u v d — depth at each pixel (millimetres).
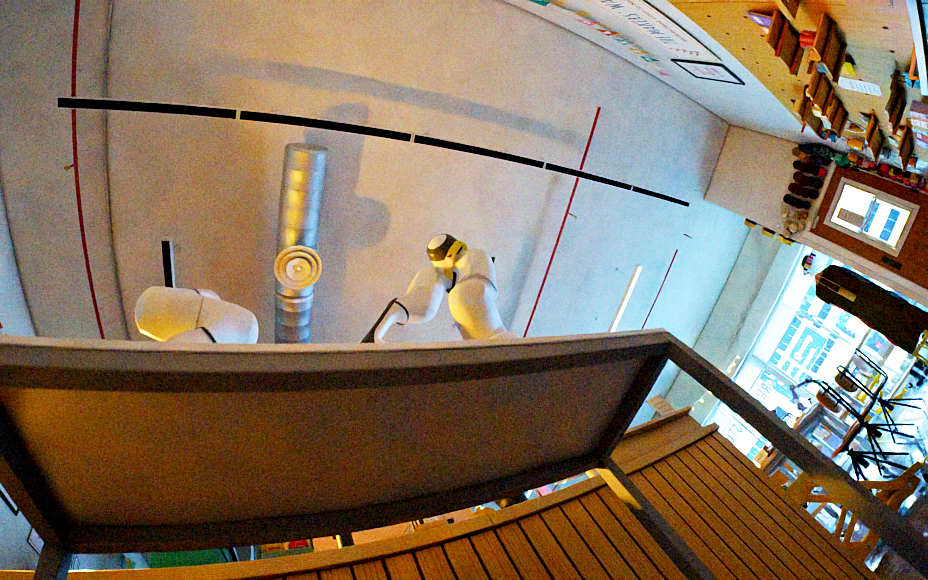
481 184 3590
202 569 528
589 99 3642
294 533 522
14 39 1454
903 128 1737
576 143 3823
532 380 632
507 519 833
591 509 918
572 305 4938
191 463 421
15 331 1986
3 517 1517
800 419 1979
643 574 746
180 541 433
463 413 596
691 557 623
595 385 732
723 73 2735
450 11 2728
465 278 1076
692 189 5004
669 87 4001
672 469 1105
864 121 1963
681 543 655
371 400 503
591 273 4819
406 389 520
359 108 2818
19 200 1873
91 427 336
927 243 2644
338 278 3403
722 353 6746
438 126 3159
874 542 1035
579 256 4583
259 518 521
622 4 2130
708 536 866
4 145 1680
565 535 830
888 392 3760
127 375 307
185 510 451
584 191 4159
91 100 1692
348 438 518
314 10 2331
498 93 3235
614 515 913
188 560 571
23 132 1724
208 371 348
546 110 3506
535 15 3010
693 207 5197
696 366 671
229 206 2707
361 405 499
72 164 1904
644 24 2350
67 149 1938
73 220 2146
